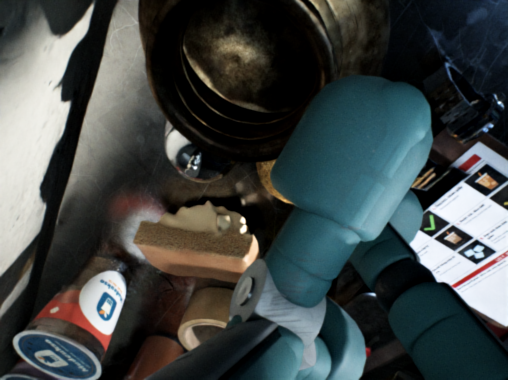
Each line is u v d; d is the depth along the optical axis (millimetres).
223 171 349
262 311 70
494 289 435
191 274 443
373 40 227
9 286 520
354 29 220
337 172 68
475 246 404
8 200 371
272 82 318
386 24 229
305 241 70
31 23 259
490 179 356
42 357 460
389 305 86
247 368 54
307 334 73
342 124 68
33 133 349
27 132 336
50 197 494
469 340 71
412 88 69
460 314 76
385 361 528
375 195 69
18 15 241
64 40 315
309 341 74
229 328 67
